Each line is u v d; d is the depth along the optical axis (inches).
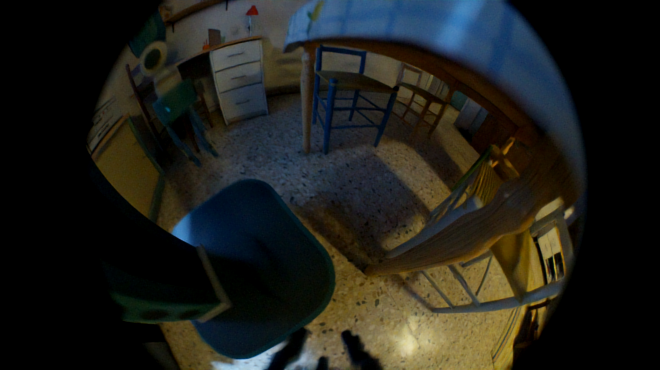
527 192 2.01
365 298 17.37
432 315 14.78
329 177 30.82
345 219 25.40
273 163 31.33
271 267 10.53
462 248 4.97
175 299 2.76
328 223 24.54
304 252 11.87
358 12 3.53
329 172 31.69
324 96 61.73
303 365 9.13
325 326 14.14
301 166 31.75
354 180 31.20
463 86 30.44
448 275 19.51
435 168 38.83
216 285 7.94
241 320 6.84
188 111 6.31
